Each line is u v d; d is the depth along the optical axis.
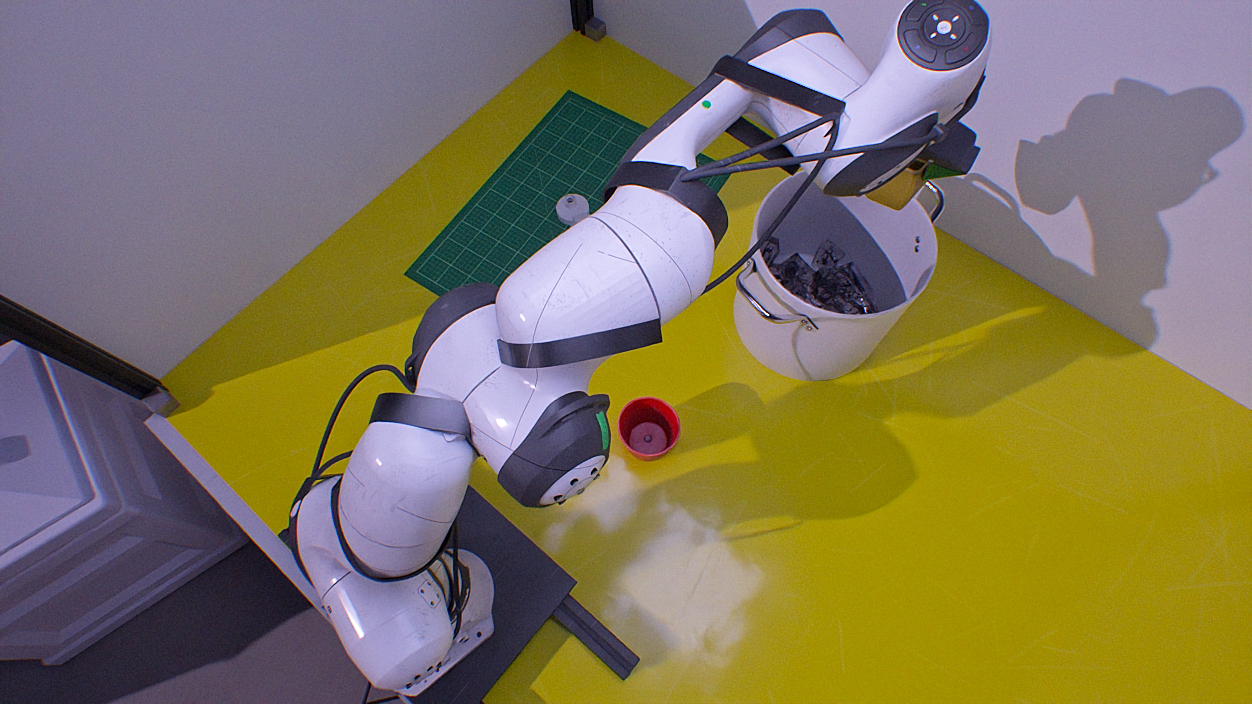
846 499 1.138
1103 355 1.236
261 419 1.222
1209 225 0.997
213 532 1.727
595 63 1.572
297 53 1.088
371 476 0.529
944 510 1.126
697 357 1.253
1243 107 0.859
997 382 1.219
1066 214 1.143
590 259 0.486
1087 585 1.072
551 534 1.125
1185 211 1.006
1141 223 1.066
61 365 1.500
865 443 1.177
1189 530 1.104
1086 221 1.128
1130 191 1.039
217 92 1.022
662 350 1.261
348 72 1.187
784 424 1.195
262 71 1.059
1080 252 1.181
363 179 1.369
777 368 1.215
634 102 1.519
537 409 0.518
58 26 0.817
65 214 0.953
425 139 1.443
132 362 1.191
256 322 1.306
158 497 1.587
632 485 1.156
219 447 1.202
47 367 1.467
